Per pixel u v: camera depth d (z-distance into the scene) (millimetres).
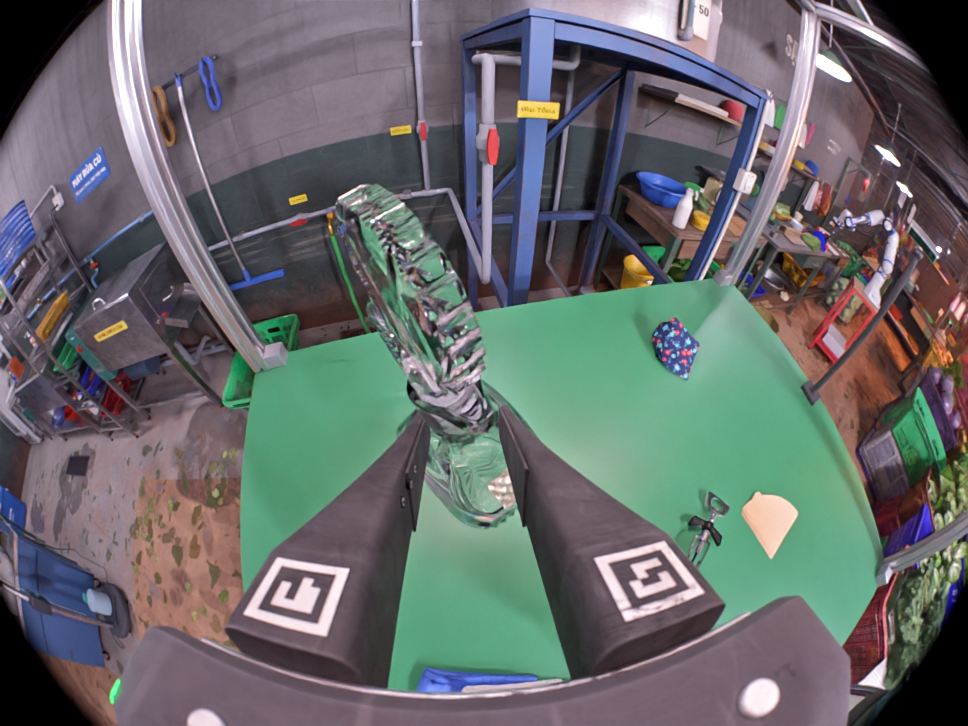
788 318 2065
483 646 302
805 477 399
